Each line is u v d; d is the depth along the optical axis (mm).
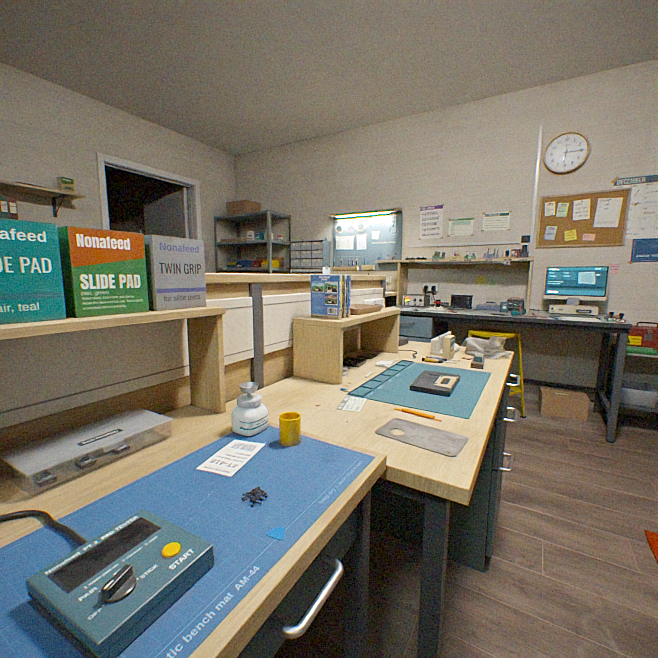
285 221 4146
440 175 3205
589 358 2802
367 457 536
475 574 1251
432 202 3270
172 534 342
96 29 2156
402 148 3350
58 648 260
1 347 483
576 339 2831
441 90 2835
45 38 2242
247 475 485
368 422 737
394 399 869
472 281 3176
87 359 578
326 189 3818
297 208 4038
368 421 742
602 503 1649
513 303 2796
